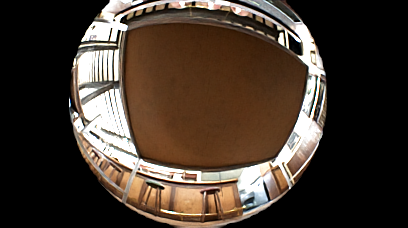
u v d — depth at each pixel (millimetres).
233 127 748
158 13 1940
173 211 794
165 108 694
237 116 718
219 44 563
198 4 2100
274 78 623
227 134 769
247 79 631
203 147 812
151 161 870
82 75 2553
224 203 1017
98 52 2347
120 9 367
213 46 568
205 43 562
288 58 560
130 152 3850
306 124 1181
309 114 863
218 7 1138
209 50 576
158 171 3145
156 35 536
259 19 2161
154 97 669
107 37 1666
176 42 558
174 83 640
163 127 746
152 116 716
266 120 739
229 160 888
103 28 1269
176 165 895
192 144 800
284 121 757
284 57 562
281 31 1841
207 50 576
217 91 658
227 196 1187
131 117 724
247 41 548
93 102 3093
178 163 896
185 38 551
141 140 803
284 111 718
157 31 527
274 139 829
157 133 767
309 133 982
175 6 1135
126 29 470
